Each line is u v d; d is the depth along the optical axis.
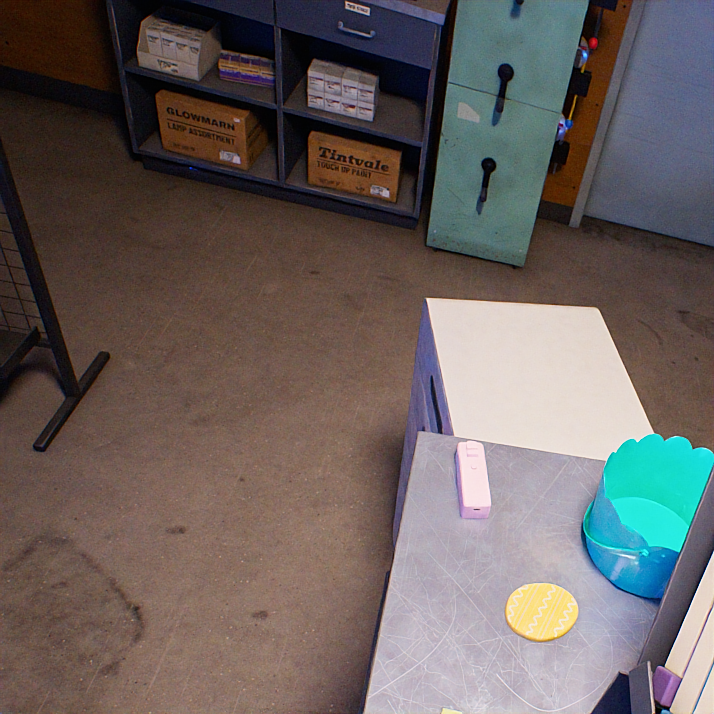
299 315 2.523
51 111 2.944
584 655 0.814
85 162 2.774
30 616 1.585
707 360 3.069
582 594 0.871
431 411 1.354
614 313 3.114
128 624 1.634
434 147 3.229
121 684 1.544
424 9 2.431
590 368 1.385
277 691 1.627
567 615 0.836
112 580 1.692
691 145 3.401
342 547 1.932
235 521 1.893
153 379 2.141
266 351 2.355
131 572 1.719
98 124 2.977
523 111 2.638
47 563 1.676
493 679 0.763
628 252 3.528
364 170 2.906
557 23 2.432
